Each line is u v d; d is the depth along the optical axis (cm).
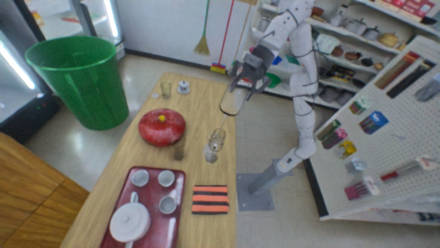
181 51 261.7
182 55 267.2
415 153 86.6
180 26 231.3
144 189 65.7
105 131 159.7
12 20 108.7
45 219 57.8
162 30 236.9
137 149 77.6
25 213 49.5
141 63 257.1
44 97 134.7
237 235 123.7
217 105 113.5
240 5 205.9
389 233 150.3
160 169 72.3
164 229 57.8
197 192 67.9
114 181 65.4
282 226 135.3
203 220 63.2
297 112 72.2
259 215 137.8
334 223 146.4
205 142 89.6
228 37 239.7
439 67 81.3
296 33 47.0
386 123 104.9
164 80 119.9
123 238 46.7
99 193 61.0
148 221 53.4
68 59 136.9
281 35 42.6
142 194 64.2
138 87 215.8
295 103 69.5
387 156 101.3
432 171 77.8
